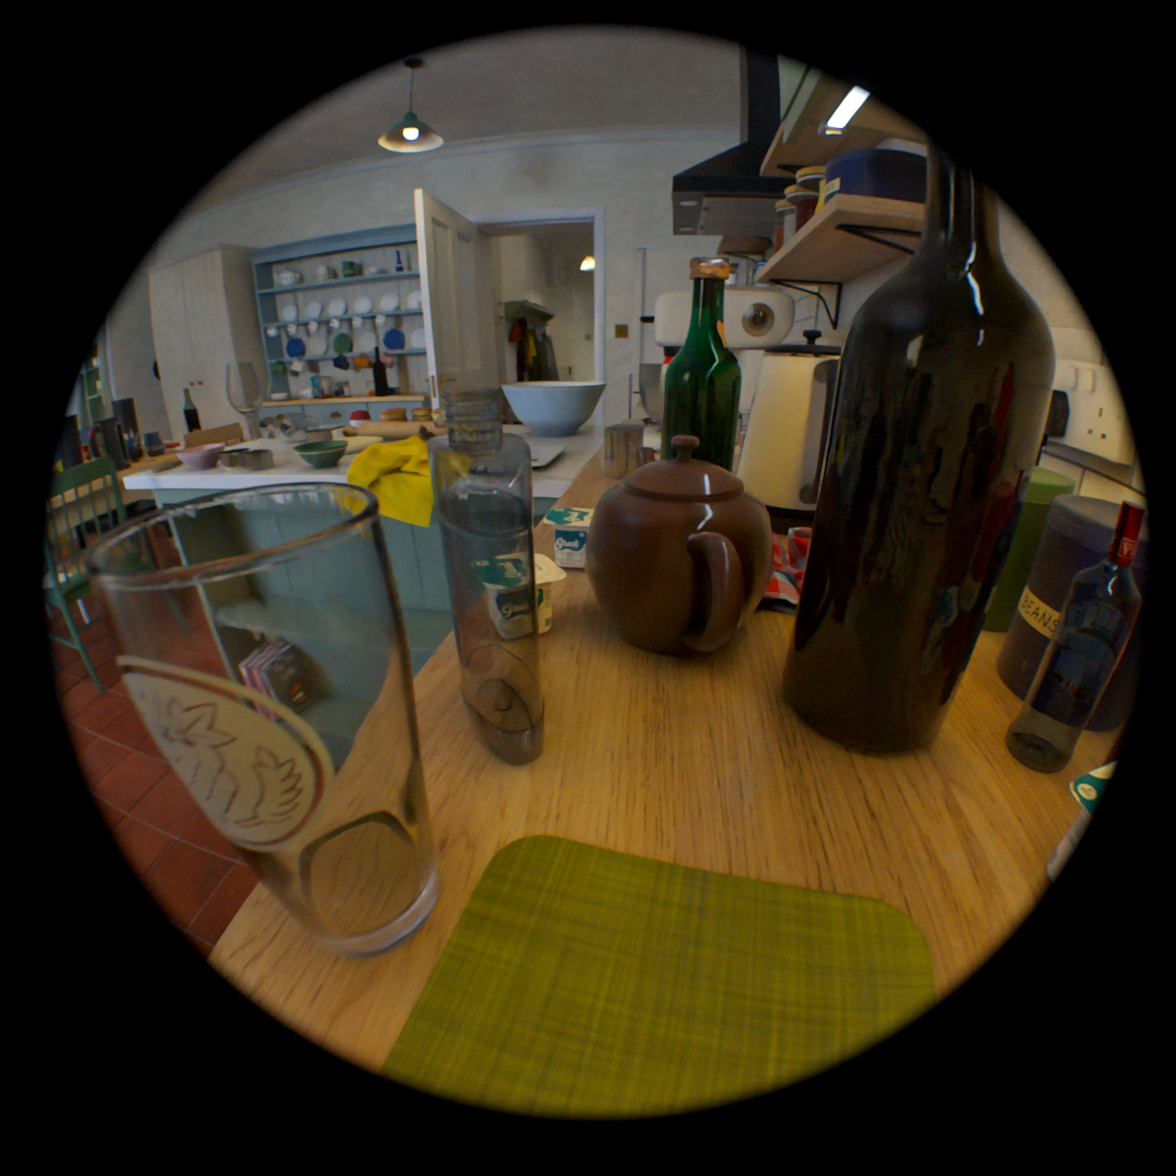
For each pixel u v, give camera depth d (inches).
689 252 99.27
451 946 6.51
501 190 118.99
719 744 10.54
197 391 136.42
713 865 7.88
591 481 33.01
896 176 23.54
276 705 4.00
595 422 141.32
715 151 108.31
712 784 9.52
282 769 4.24
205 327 127.37
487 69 77.01
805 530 17.32
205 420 140.25
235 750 3.98
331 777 4.61
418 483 34.31
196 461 38.50
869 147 36.72
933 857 7.69
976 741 10.25
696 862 7.94
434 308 104.81
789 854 8.00
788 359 21.09
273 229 129.57
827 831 8.39
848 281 46.40
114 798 45.54
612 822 8.72
